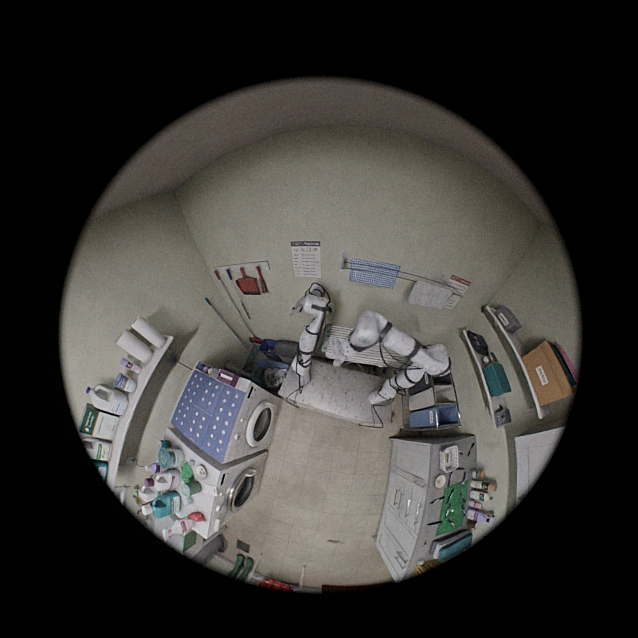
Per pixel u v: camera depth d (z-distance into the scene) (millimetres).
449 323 1028
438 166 208
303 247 819
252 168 375
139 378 406
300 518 689
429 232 530
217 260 964
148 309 537
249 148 262
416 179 319
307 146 284
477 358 652
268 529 528
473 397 728
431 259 658
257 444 921
